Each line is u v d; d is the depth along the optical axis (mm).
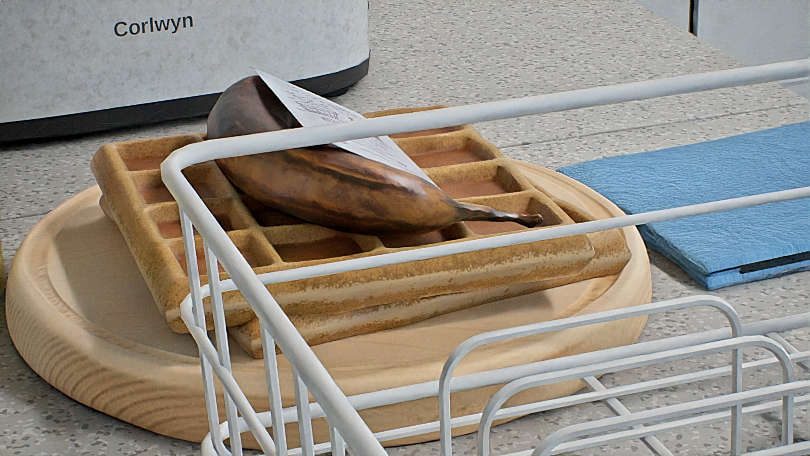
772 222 854
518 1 1224
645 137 990
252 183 742
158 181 794
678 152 939
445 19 1190
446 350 710
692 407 514
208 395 627
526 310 741
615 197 886
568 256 731
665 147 976
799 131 962
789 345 720
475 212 731
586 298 754
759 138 955
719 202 708
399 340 718
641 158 933
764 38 3210
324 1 1025
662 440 698
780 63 698
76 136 1004
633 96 678
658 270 836
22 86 971
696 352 546
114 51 983
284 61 1024
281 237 737
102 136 1004
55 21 966
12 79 969
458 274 719
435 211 719
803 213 863
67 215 840
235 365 703
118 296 758
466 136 831
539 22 1181
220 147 630
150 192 789
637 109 1030
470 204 733
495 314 738
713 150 940
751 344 551
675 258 843
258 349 701
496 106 661
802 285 820
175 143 830
